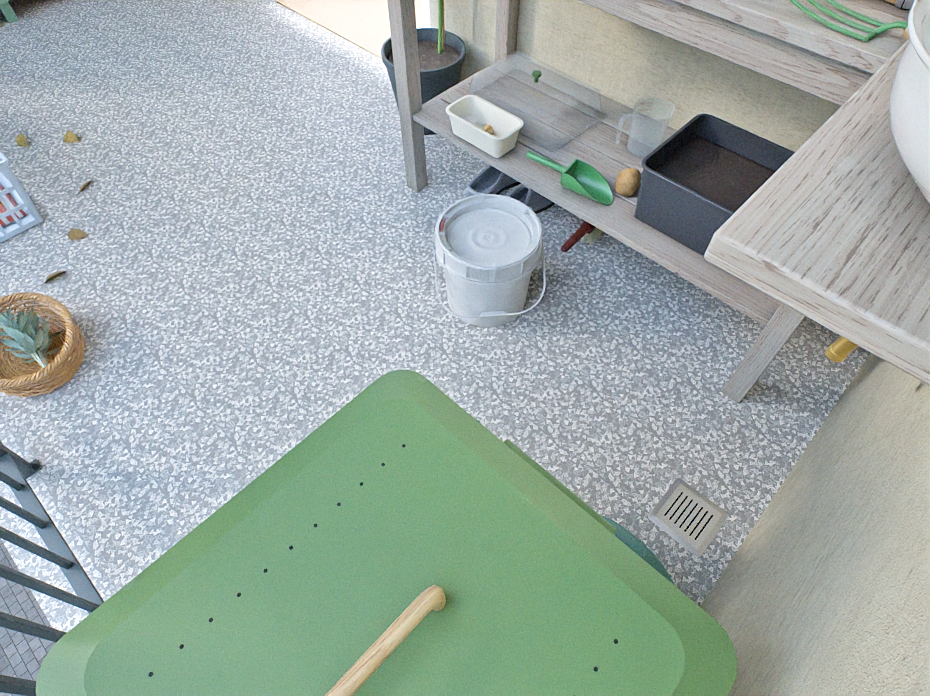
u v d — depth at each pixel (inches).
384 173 73.93
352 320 60.30
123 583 45.43
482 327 59.65
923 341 9.99
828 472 36.19
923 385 30.15
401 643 17.72
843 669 16.25
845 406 48.26
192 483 50.14
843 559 22.57
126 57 90.62
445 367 56.85
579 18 61.81
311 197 71.39
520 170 57.63
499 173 73.02
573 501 20.98
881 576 18.30
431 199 71.02
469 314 58.35
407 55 58.00
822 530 28.16
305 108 82.32
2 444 47.98
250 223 68.81
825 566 23.94
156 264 65.09
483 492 20.47
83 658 17.62
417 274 63.93
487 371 56.54
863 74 32.18
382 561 19.13
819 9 32.55
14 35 94.82
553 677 17.17
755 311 47.13
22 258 65.78
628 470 50.53
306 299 61.98
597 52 62.75
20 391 54.22
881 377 42.66
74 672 17.47
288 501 20.33
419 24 95.52
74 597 37.99
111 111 82.25
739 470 50.46
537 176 57.08
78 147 77.52
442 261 53.92
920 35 10.39
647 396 54.80
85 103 83.44
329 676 17.23
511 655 17.51
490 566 19.01
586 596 18.46
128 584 19.41
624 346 58.14
